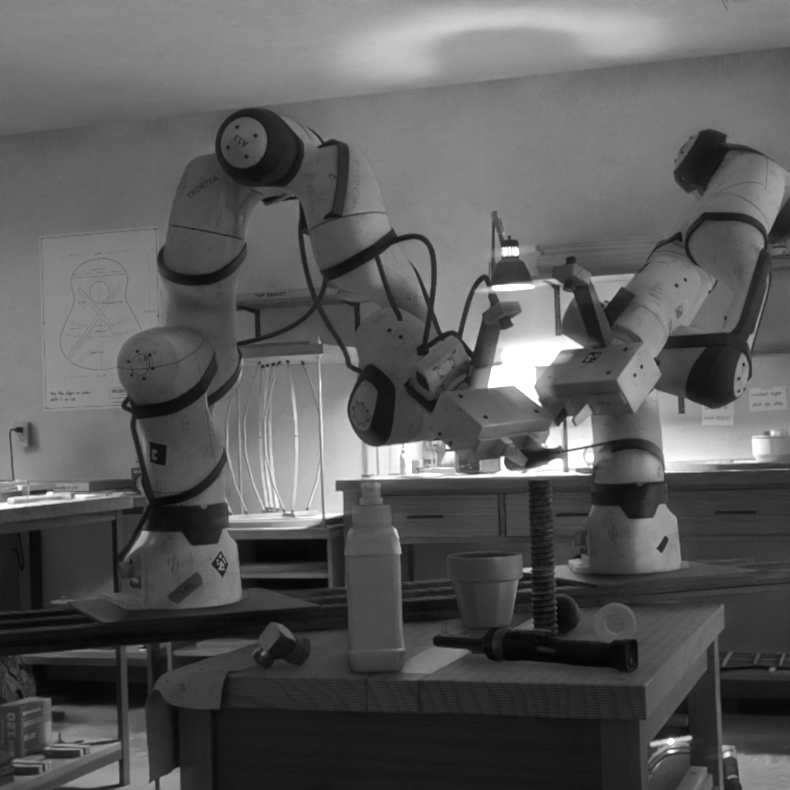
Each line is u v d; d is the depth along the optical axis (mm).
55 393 6743
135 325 6615
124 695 4625
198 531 2047
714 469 5132
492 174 6090
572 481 5244
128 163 6639
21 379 6804
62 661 5936
